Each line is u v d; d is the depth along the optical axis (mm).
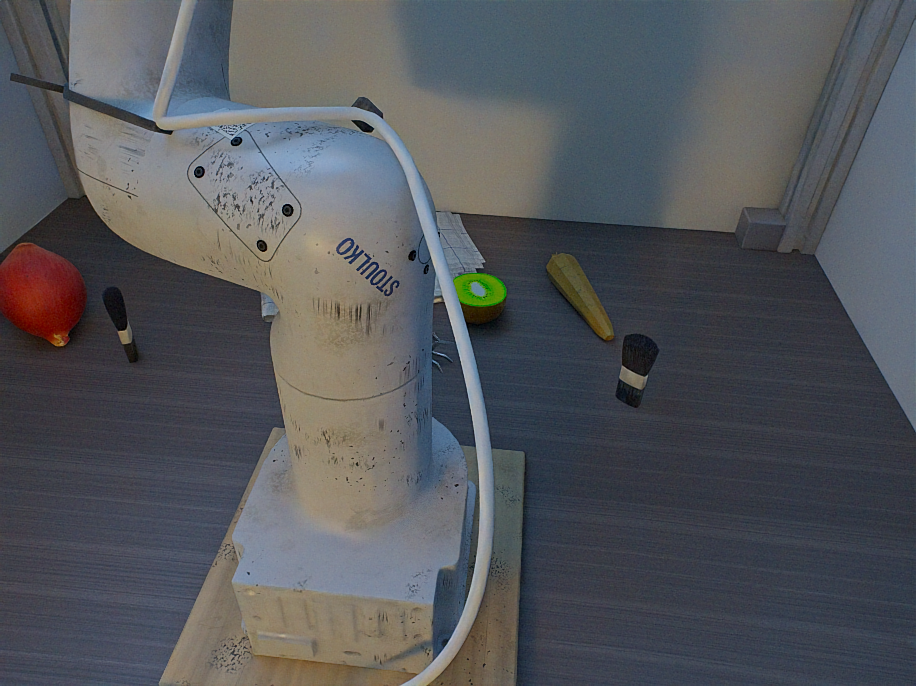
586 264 755
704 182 782
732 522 492
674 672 408
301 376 311
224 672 389
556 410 576
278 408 570
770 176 770
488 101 752
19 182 762
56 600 435
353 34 724
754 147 752
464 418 566
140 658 407
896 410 586
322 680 387
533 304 694
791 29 677
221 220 277
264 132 279
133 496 497
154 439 540
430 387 355
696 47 696
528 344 644
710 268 754
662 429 561
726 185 782
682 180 784
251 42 741
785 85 709
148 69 297
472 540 460
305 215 264
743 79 710
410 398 333
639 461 534
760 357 637
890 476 529
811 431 564
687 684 402
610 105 740
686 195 794
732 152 758
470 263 742
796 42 684
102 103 287
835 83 689
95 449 531
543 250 777
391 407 326
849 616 439
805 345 652
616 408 579
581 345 644
